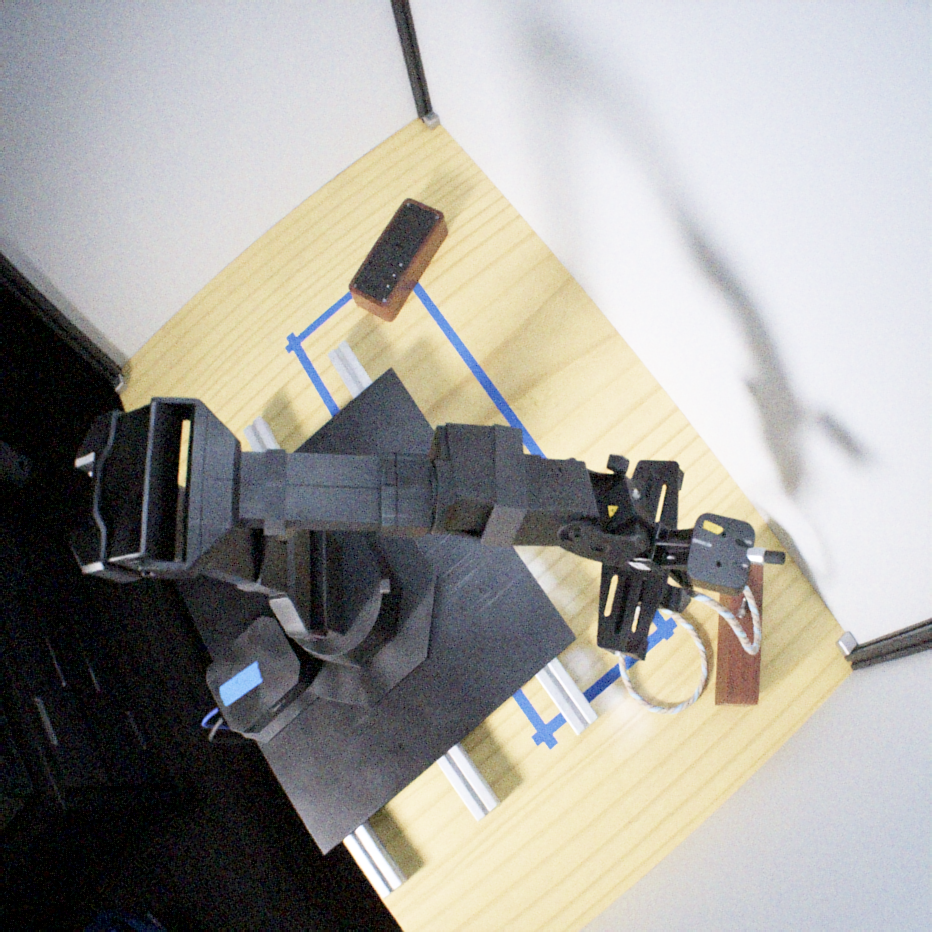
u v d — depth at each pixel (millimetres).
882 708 621
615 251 799
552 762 830
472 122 916
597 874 801
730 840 660
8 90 486
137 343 938
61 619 1284
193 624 1572
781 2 358
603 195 735
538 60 655
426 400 926
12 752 914
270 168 900
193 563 404
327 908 1435
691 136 534
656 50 494
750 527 543
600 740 836
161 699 1530
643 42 500
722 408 809
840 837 451
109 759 1188
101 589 1587
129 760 1262
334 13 766
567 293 960
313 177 977
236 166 849
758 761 829
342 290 964
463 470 493
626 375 934
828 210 453
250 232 965
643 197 666
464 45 771
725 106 474
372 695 800
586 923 787
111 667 1405
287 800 1488
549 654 821
